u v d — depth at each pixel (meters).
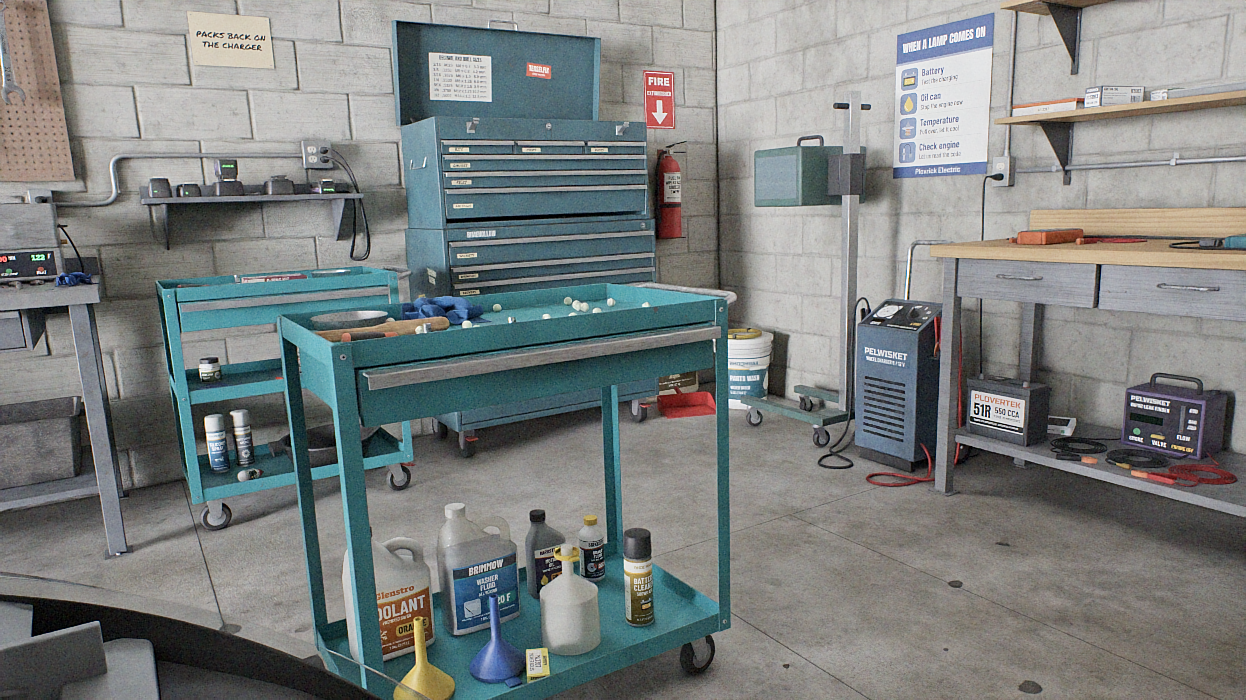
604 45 4.166
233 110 3.315
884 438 3.251
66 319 3.116
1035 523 2.659
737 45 4.388
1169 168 2.697
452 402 1.399
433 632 1.797
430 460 3.555
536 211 3.529
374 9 3.547
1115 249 2.333
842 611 2.142
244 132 3.348
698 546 2.575
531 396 1.479
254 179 3.392
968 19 3.230
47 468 2.718
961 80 3.290
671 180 4.344
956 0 3.267
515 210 3.476
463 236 3.338
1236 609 2.081
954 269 2.786
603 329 1.543
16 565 2.616
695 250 4.664
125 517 3.004
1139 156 2.770
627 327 1.571
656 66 4.350
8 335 2.422
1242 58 2.488
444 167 3.285
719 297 1.703
